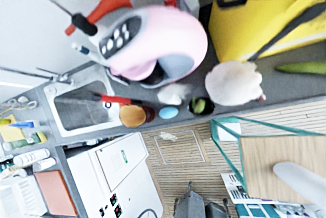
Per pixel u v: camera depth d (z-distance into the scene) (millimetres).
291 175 328
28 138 668
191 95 394
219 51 324
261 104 338
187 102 401
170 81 380
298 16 162
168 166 1451
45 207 745
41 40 350
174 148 1400
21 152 760
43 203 743
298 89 309
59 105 632
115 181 884
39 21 293
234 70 257
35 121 652
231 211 1280
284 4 141
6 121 715
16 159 575
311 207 928
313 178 292
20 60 414
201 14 358
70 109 678
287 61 310
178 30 165
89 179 735
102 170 814
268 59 321
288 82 314
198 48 213
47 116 638
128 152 1151
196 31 181
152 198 1397
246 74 248
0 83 537
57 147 639
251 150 408
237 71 254
